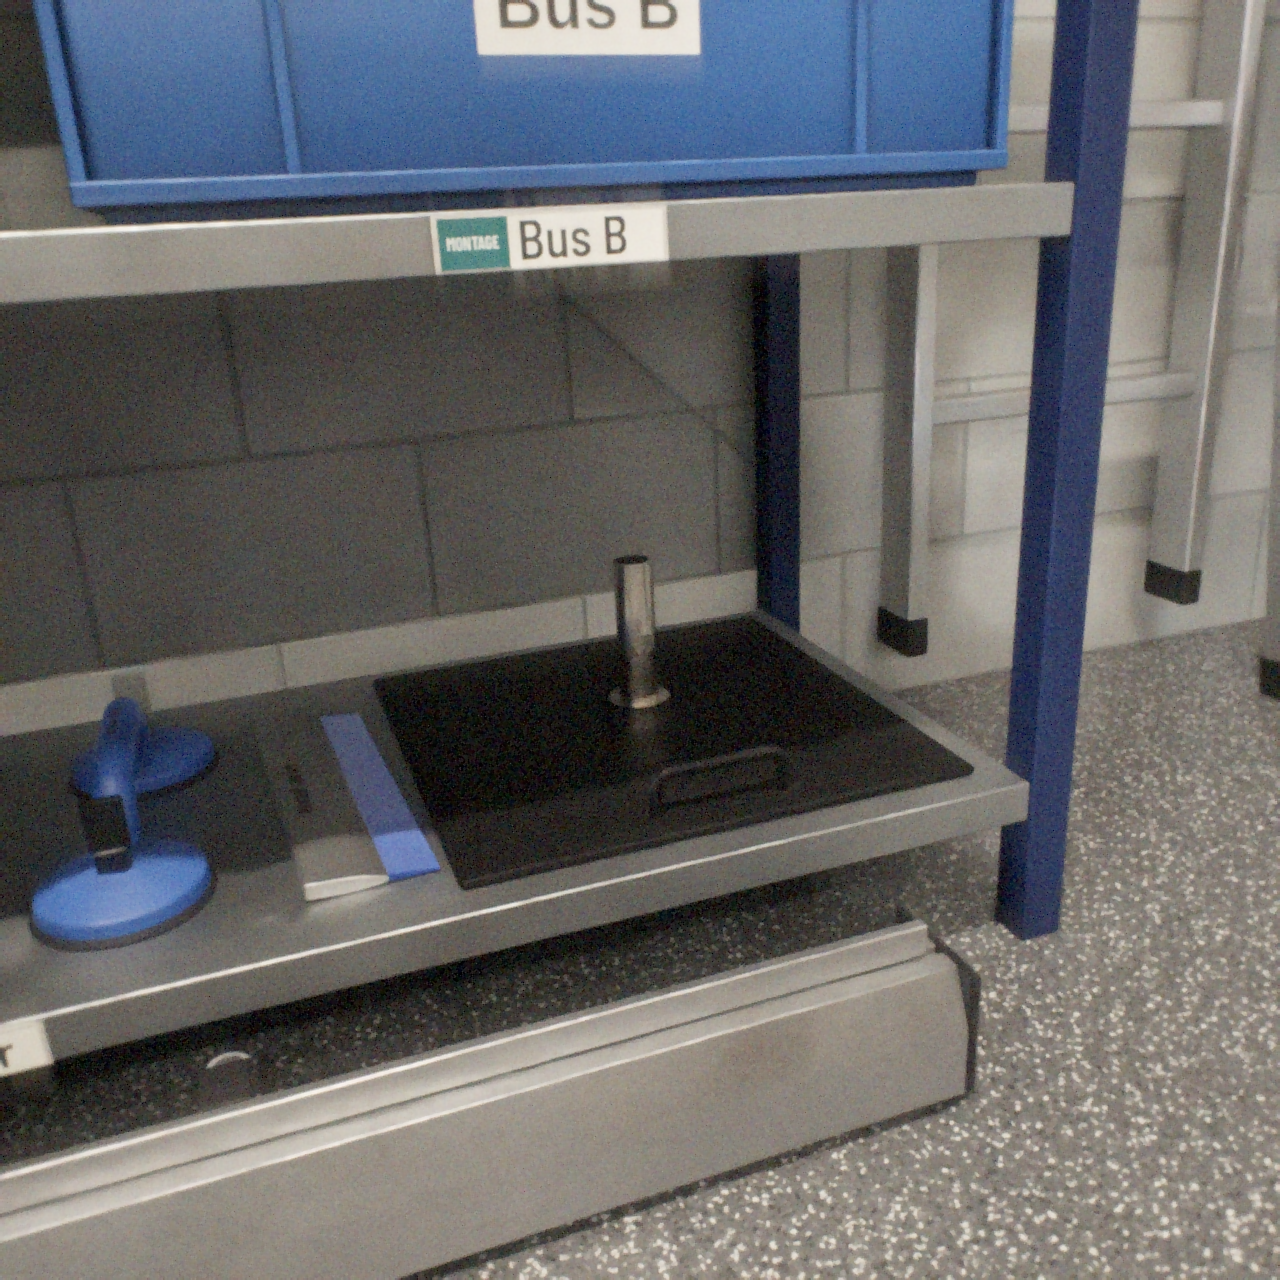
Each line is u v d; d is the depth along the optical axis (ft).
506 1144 2.140
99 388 3.345
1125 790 3.801
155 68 1.924
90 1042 2.265
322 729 3.353
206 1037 2.850
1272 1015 2.746
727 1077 2.276
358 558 3.751
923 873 3.391
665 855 2.658
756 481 4.127
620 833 2.708
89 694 3.594
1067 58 2.401
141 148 1.951
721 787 2.900
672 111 2.248
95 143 1.927
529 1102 2.157
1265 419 4.881
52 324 3.255
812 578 4.359
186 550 3.562
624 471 3.972
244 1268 2.006
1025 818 2.935
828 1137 2.399
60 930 2.414
